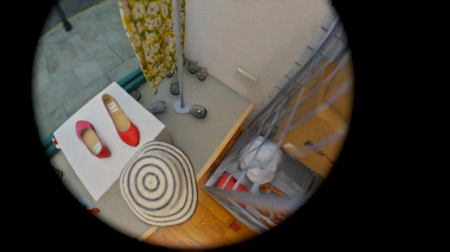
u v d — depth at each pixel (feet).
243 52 2.758
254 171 2.749
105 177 1.637
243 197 0.823
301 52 1.988
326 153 1.168
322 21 1.546
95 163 1.724
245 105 3.421
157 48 2.128
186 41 3.794
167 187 1.182
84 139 1.859
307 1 1.541
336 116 1.036
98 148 1.714
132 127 1.946
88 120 2.066
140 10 1.558
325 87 1.213
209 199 3.363
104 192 1.538
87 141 1.830
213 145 2.866
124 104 2.254
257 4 2.022
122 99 2.305
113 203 2.182
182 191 1.351
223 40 2.918
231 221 3.058
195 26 3.221
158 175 1.235
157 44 2.072
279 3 1.802
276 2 1.821
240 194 0.889
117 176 1.658
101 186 1.570
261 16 2.096
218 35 2.927
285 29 1.962
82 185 2.286
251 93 3.300
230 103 3.442
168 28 2.105
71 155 1.746
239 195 0.899
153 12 1.707
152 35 1.891
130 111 2.188
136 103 2.272
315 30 1.676
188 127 3.069
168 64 2.614
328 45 1.610
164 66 2.553
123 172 1.538
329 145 1.097
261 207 0.600
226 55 3.117
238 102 3.464
